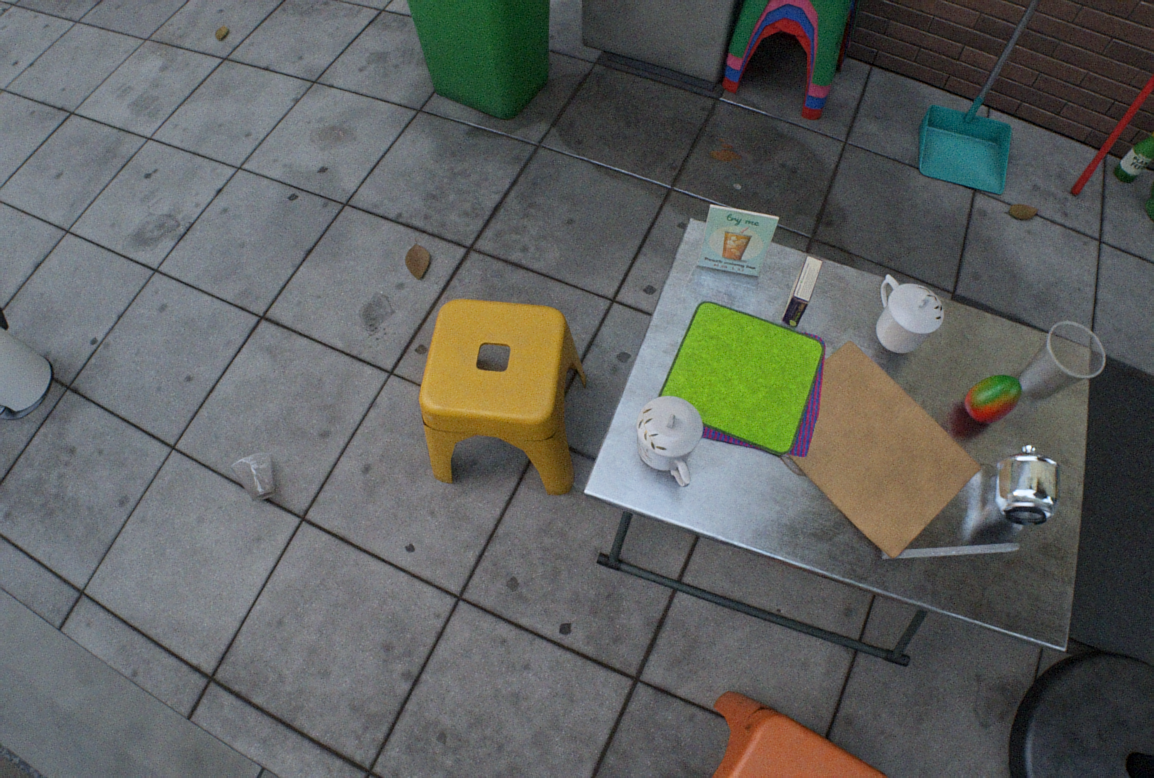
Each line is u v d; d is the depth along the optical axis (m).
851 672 1.399
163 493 1.588
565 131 2.035
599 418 1.650
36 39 2.367
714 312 1.119
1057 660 1.384
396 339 1.749
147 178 2.016
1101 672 1.308
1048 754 1.246
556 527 1.546
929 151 1.991
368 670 1.420
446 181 1.963
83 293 1.843
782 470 1.014
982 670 1.384
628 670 1.416
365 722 1.375
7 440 1.653
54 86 2.239
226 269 1.857
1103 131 1.955
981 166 1.967
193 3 2.400
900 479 0.998
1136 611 1.418
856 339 1.102
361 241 1.881
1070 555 0.945
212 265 1.864
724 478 1.011
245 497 1.582
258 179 1.993
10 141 2.127
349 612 1.471
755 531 0.977
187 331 1.776
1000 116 2.067
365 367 1.721
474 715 1.381
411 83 2.145
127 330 1.784
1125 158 1.908
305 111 2.109
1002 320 1.114
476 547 1.530
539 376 1.331
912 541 0.964
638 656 1.428
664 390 1.067
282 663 1.425
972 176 1.950
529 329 1.375
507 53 1.825
